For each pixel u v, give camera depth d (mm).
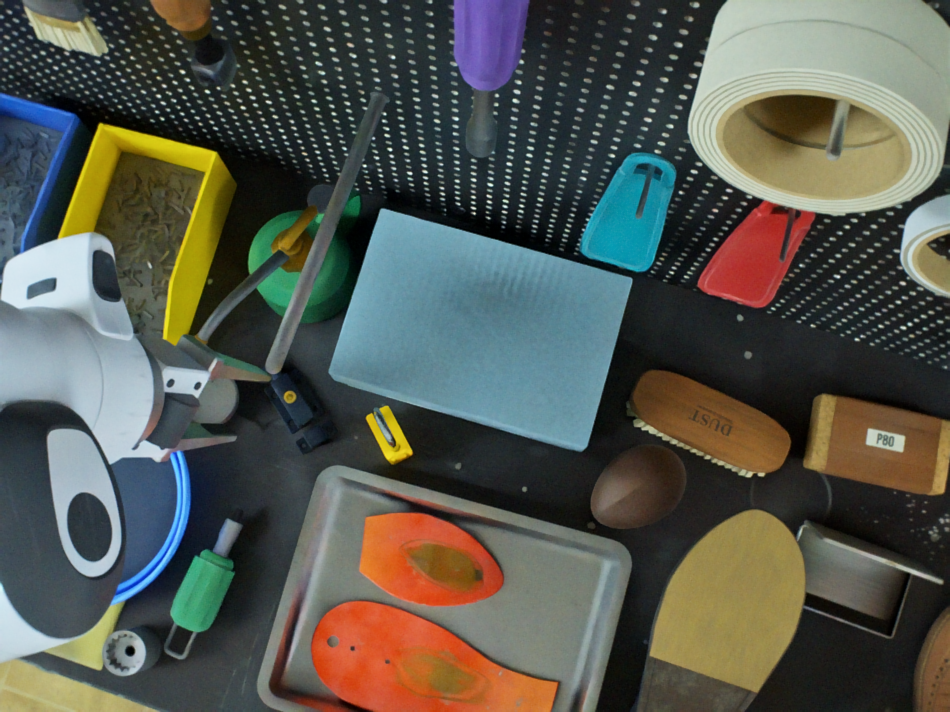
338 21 578
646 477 772
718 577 718
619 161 647
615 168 660
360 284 785
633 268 756
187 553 827
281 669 800
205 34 593
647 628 811
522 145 671
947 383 840
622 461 787
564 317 778
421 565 810
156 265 839
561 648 806
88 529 469
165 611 819
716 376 844
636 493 772
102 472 490
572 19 500
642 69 526
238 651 813
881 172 443
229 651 813
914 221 559
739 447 795
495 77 506
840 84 386
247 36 635
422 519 817
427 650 799
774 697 800
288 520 830
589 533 824
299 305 613
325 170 847
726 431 798
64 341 522
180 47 683
